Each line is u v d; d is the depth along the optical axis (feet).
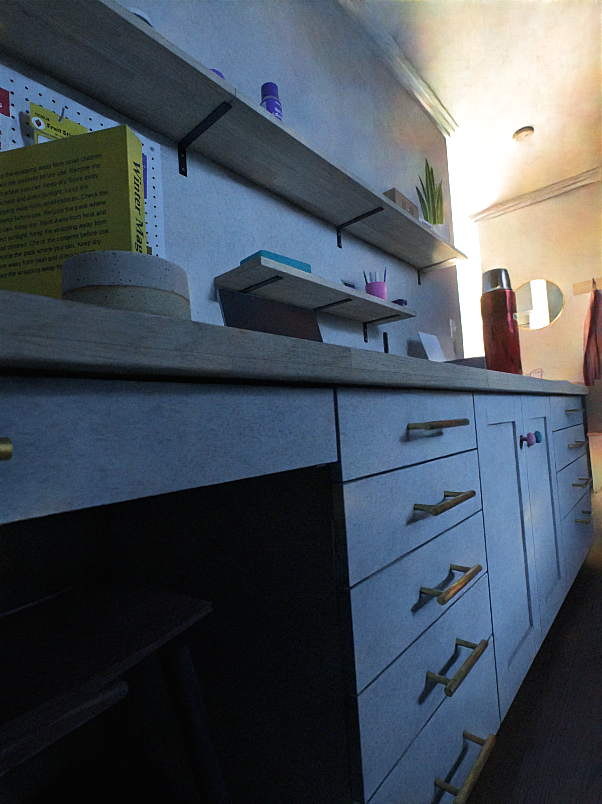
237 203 4.258
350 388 1.653
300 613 1.711
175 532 2.344
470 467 2.564
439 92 8.092
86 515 2.811
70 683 1.260
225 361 1.066
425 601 1.984
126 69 2.961
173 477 1.038
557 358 11.805
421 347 7.265
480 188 11.677
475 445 2.660
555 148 10.083
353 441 1.640
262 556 1.862
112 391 0.940
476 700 2.348
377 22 6.504
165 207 3.616
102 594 1.875
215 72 3.424
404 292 6.941
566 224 11.634
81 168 1.496
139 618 1.621
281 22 5.039
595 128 9.445
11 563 2.476
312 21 5.539
